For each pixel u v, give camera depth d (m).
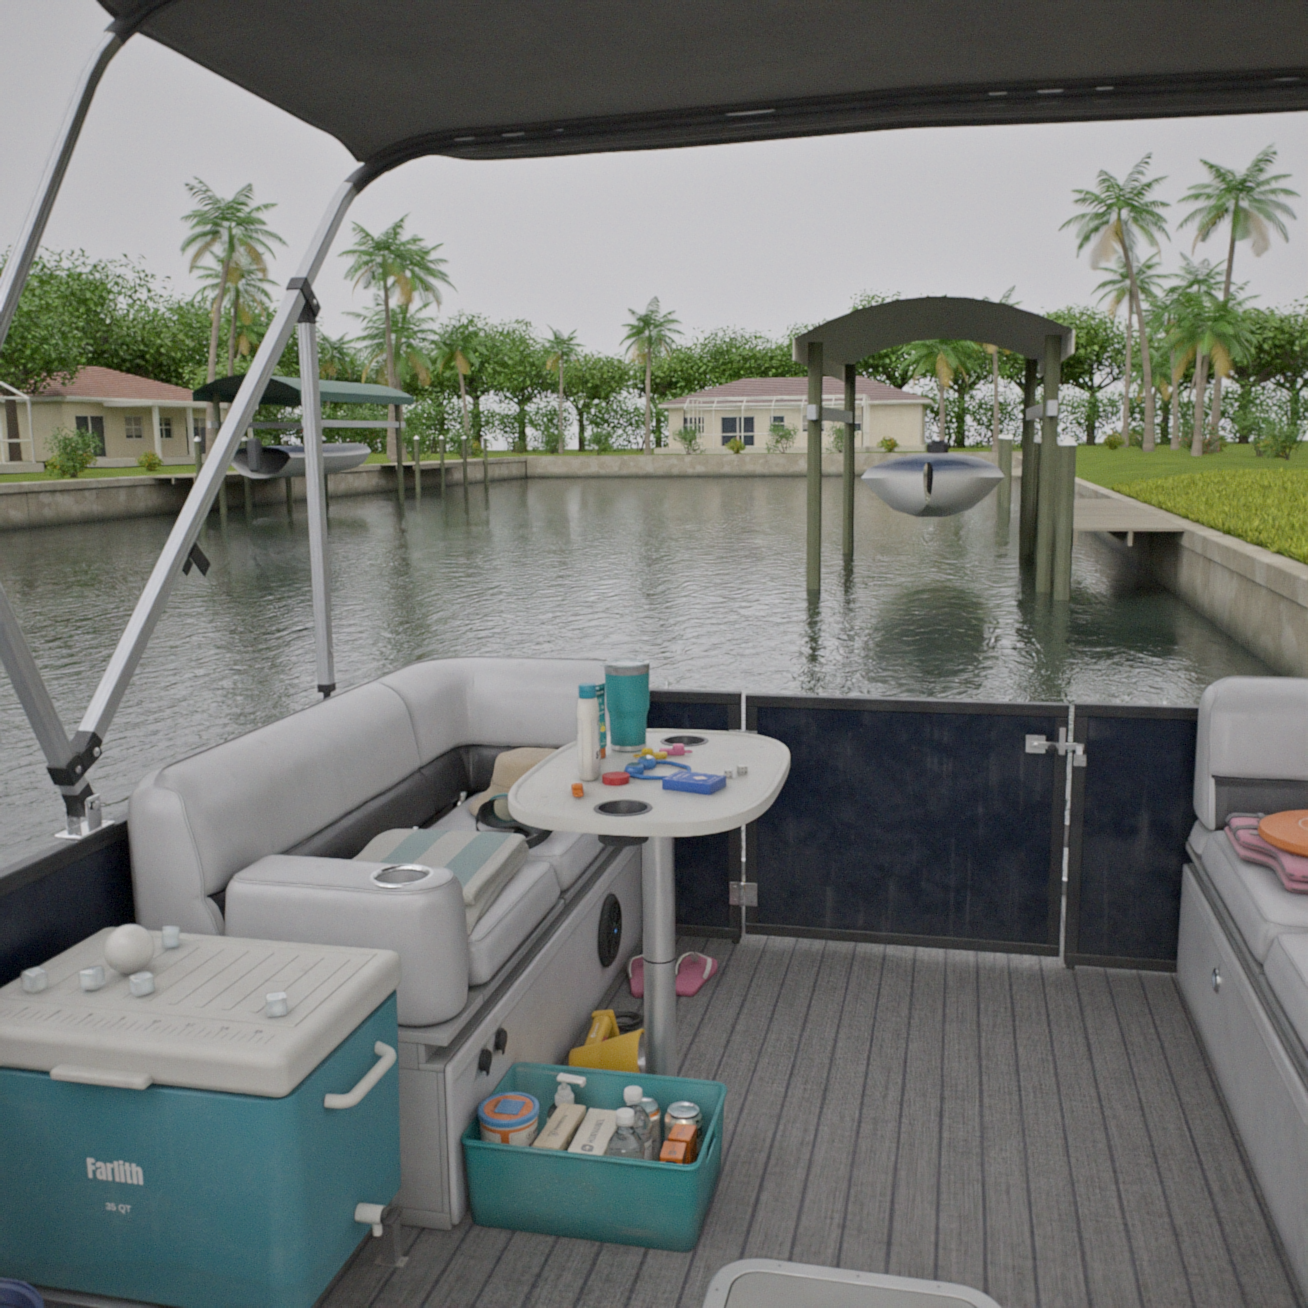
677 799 2.177
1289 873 2.406
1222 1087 2.555
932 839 3.206
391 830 2.668
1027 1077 2.654
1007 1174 2.307
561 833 2.858
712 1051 2.784
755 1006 3.001
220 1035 1.709
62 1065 1.717
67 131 2.060
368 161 3.033
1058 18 2.356
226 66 2.424
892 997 3.039
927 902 3.235
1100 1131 2.445
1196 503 20.239
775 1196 2.250
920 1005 2.995
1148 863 3.097
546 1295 1.997
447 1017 2.139
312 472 2.883
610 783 2.268
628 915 3.244
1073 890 3.145
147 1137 1.711
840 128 2.897
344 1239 1.835
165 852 2.172
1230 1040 2.495
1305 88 2.637
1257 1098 2.267
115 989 1.857
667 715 3.309
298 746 2.527
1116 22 2.366
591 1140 2.204
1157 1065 2.697
